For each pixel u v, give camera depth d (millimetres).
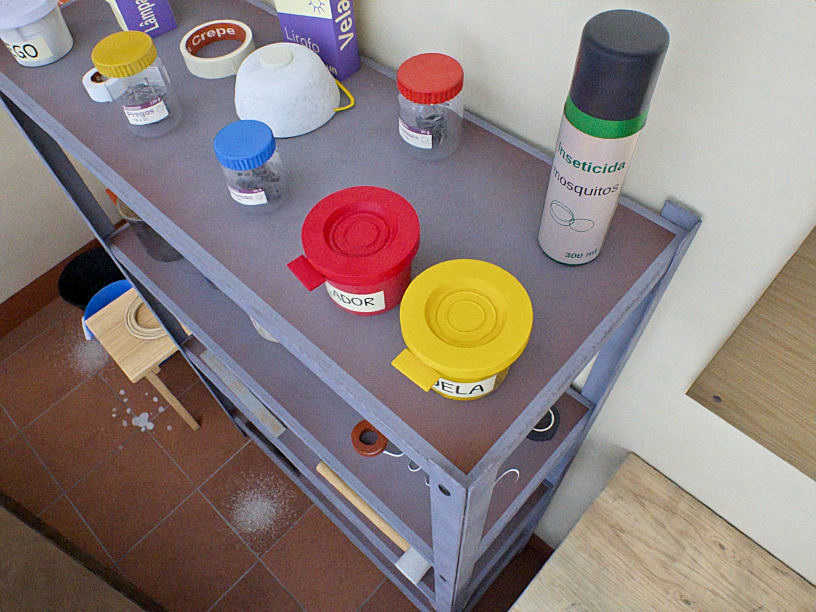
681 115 500
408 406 479
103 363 2089
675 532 855
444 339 435
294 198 611
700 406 736
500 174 614
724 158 498
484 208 590
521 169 616
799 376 571
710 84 465
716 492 835
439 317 445
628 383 816
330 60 698
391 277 473
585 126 420
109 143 676
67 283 2158
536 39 555
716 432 747
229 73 729
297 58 645
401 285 511
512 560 1665
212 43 773
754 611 793
